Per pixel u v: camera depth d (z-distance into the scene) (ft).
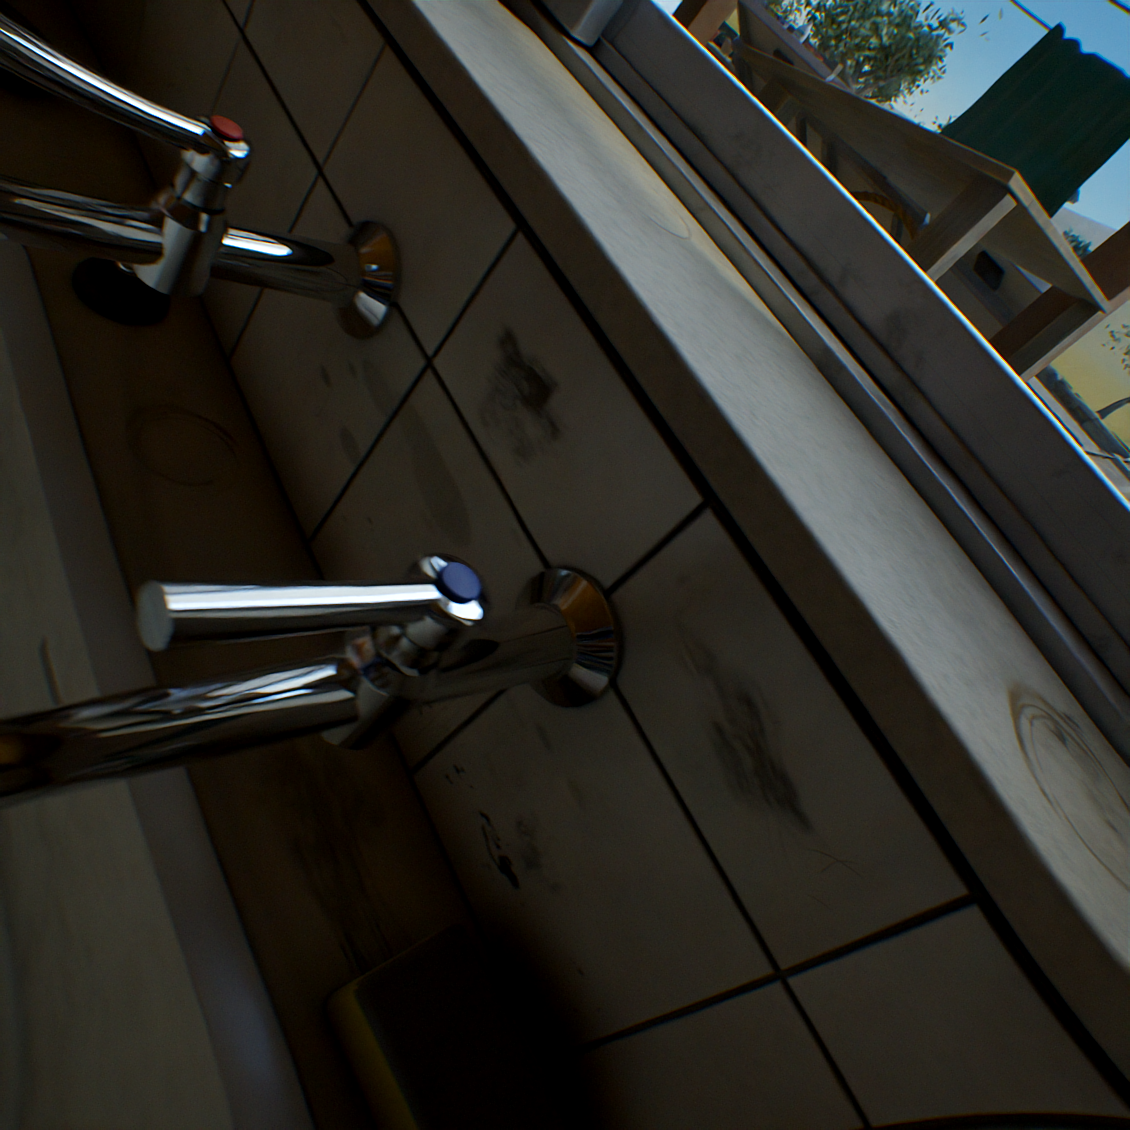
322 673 0.772
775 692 0.880
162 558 1.323
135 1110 1.091
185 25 1.770
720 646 0.923
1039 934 0.674
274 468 1.607
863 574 0.813
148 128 0.931
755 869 0.910
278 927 1.077
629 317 0.932
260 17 1.548
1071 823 0.754
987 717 0.784
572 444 1.059
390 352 1.312
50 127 1.833
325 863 1.175
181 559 1.345
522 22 1.561
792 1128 0.895
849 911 0.835
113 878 1.120
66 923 1.286
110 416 1.433
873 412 1.182
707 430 0.870
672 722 0.976
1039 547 1.118
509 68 1.244
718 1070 0.960
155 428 1.481
